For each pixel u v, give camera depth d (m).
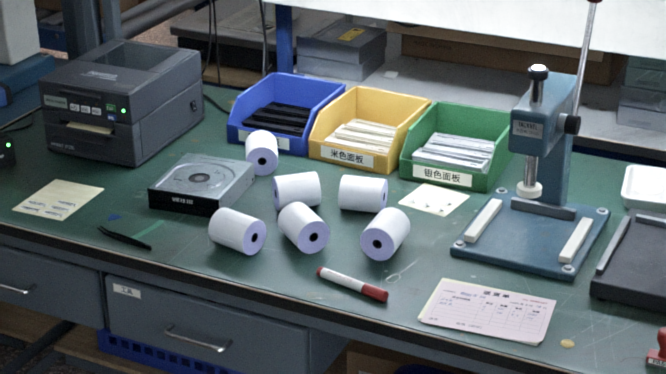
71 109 2.269
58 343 2.749
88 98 2.225
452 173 2.179
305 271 1.920
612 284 1.806
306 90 2.504
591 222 2.004
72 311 2.121
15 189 2.207
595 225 2.022
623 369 1.663
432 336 1.749
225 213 1.976
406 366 2.181
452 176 2.181
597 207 2.117
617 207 2.116
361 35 2.766
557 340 1.731
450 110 2.361
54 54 5.100
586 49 1.860
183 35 3.100
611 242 1.902
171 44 5.204
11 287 2.124
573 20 2.234
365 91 2.440
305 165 2.291
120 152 2.270
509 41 2.635
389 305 1.823
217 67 2.818
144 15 3.202
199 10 3.224
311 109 2.471
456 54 2.816
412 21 2.393
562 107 1.896
